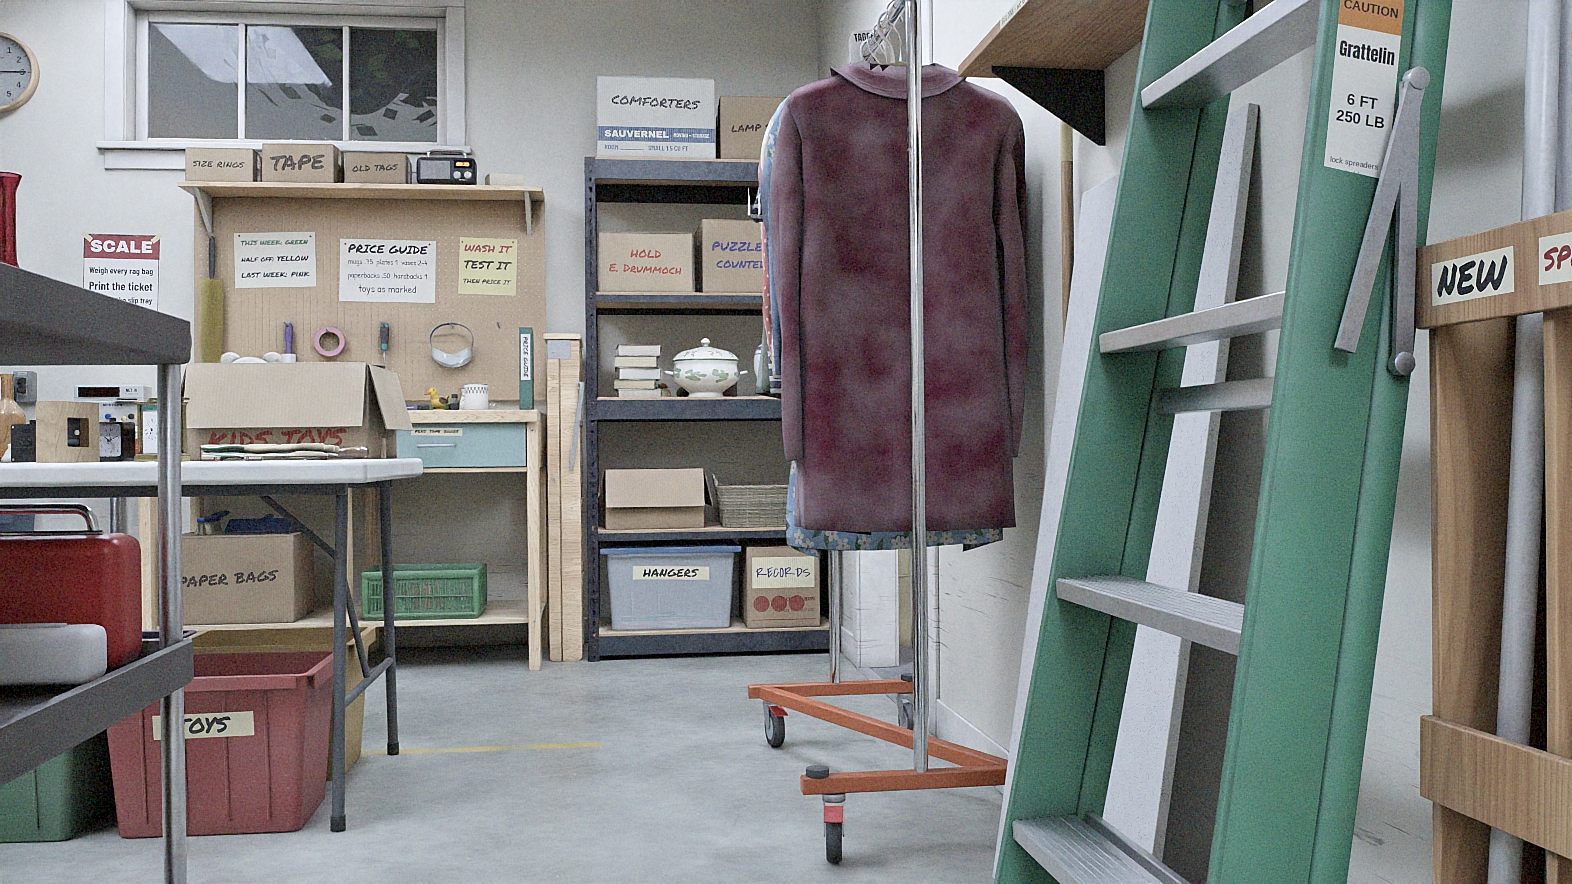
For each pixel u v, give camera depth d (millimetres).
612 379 5100
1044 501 2243
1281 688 1060
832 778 2348
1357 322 1064
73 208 4817
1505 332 1090
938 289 2495
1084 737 1552
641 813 2665
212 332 4790
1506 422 1089
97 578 1350
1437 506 1081
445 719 3624
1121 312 1536
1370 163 1098
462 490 5015
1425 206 1105
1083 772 1561
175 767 1453
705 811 2677
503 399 5001
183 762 1463
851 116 2484
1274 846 1052
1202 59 1367
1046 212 2505
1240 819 1049
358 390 2862
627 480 4665
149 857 2377
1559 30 1060
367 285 4930
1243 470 1729
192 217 4879
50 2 4809
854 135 2488
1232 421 1759
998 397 2502
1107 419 1539
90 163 4827
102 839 2488
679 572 4690
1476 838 1083
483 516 5026
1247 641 1068
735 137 4718
